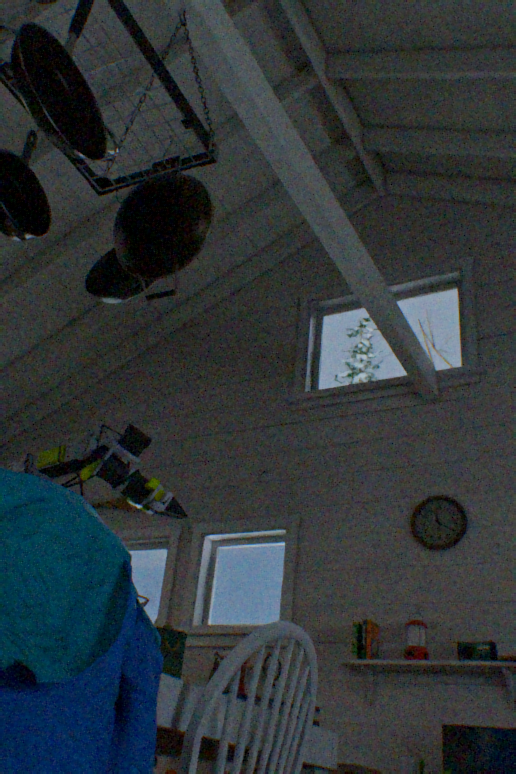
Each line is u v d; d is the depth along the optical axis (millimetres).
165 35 4469
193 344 5762
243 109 2808
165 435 5430
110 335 6005
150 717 1089
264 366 5312
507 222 4937
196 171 5189
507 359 4444
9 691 905
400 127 5134
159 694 1335
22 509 936
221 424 5232
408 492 4321
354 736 3801
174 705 1368
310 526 4510
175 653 2002
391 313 3920
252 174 5347
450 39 4239
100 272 2099
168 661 1986
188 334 5843
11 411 6260
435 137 4927
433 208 5300
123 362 5998
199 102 4836
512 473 4089
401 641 3924
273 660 1513
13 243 5143
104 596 1041
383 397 4717
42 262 5199
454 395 4489
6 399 6147
